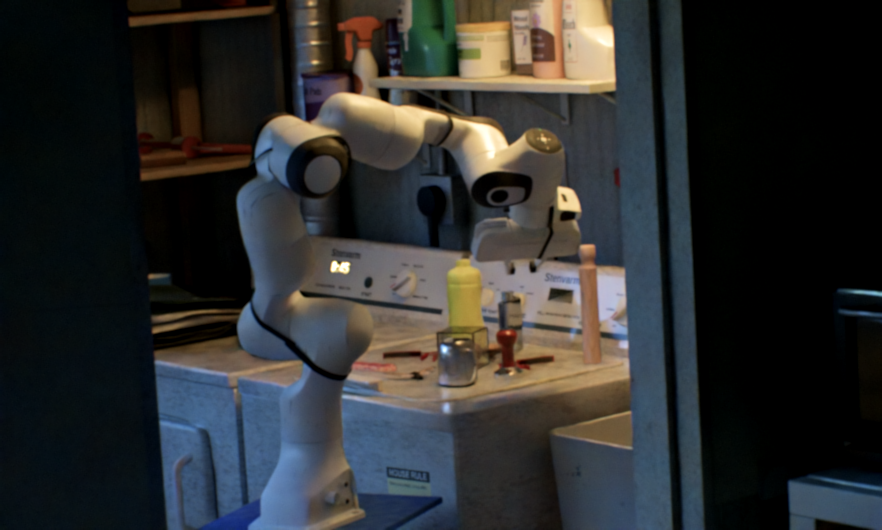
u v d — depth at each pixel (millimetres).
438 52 5499
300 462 4521
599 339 5057
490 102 5650
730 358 3282
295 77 6025
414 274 5687
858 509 3160
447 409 4715
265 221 4382
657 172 3241
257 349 4549
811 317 3373
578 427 4813
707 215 3237
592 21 5161
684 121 3204
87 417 2681
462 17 5686
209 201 6563
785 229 3329
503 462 4752
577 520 4730
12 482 2630
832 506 3193
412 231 5927
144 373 2722
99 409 2690
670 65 3210
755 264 3299
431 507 4636
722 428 3282
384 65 5926
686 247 3231
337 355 4482
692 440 3270
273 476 4530
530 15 5278
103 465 2698
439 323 5595
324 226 6056
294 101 6040
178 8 6215
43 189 2628
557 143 4592
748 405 3309
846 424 3234
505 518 4765
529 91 5193
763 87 3285
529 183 4587
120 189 2687
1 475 2621
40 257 2632
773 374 3335
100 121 2666
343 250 5908
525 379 4933
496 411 4732
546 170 4585
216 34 6439
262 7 6073
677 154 3222
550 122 5505
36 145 2620
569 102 5450
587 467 4678
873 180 3431
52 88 2627
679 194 3229
